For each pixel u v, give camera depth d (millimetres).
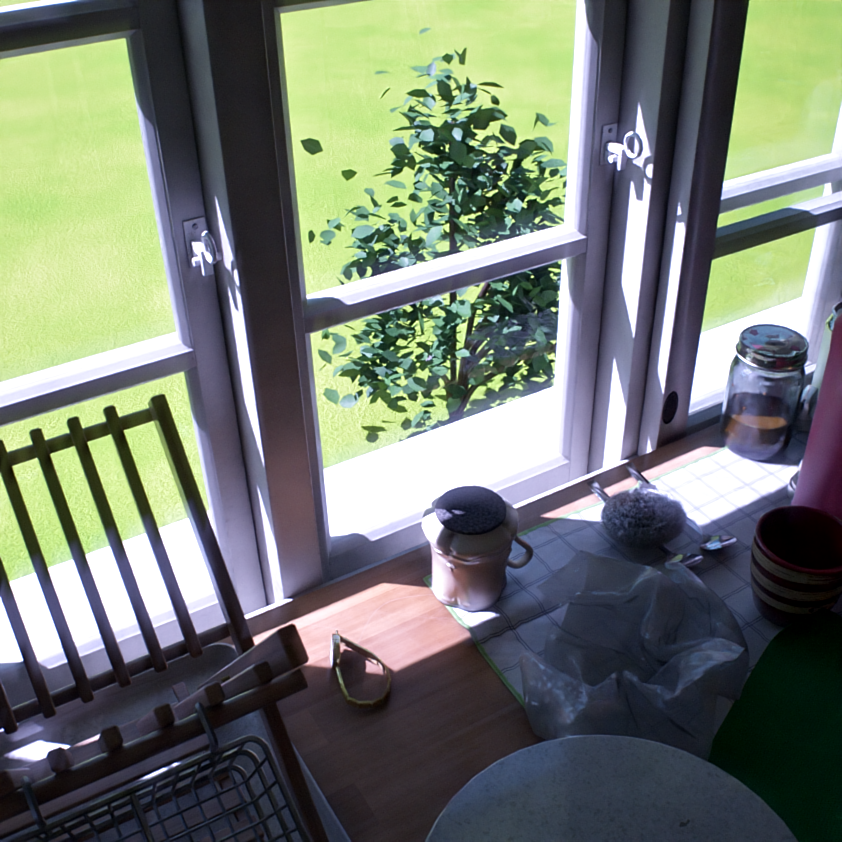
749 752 756
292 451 872
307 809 625
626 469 1060
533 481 1153
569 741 566
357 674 832
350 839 704
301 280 858
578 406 1129
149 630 616
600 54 902
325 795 735
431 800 730
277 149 782
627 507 958
